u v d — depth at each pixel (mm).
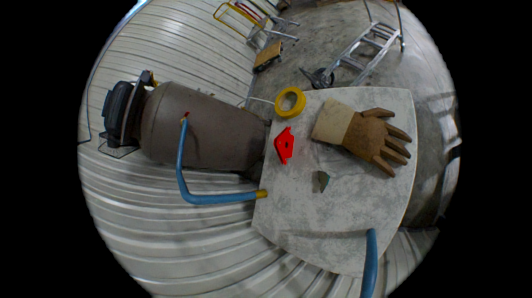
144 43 505
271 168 404
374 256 73
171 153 563
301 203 306
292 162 355
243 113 966
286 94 403
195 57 1144
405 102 152
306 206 294
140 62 591
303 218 290
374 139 192
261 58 1686
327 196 264
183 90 585
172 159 600
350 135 233
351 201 220
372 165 206
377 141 187
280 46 1528
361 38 571
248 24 1611
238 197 308
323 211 260
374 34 524
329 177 262
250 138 933
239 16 1413
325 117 286
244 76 1807
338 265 171
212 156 759
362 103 241
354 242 176
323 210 261
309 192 299
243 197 320
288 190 344
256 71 1952
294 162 351
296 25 1517
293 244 283
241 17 1448
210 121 687
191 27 924
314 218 270
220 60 1441
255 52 1862
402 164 144
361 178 218
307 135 339
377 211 168
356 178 227
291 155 359
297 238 282
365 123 210
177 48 921
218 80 1490
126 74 483
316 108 333
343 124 250
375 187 189
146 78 441
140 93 355
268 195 389
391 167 161
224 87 1566
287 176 357
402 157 143
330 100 287
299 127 362
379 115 194
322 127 289
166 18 537
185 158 647
